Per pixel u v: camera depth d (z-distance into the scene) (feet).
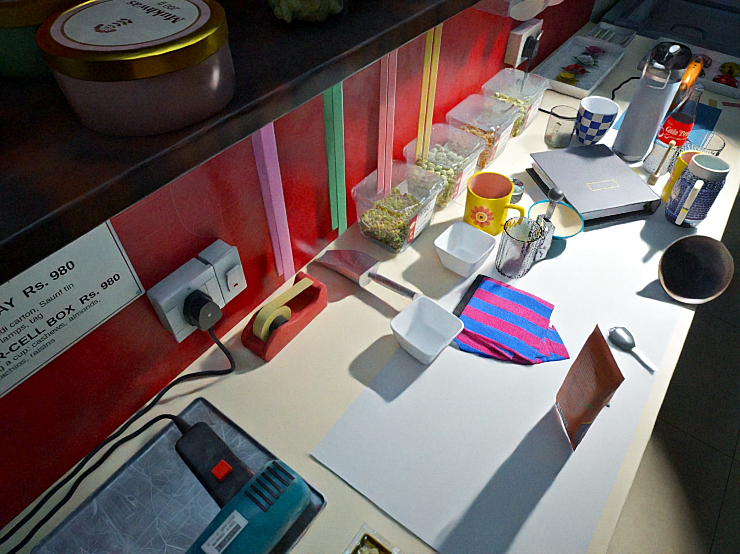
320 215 2.889
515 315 2.695
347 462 2.189
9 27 0.943
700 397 5.663
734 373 5.888
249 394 2.418
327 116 2.244
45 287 1.653
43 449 1.969
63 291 1.717
